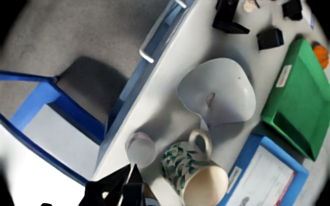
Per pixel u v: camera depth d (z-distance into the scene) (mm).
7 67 867
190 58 298
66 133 775
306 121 464
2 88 872
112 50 1083
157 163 308
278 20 365
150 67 371
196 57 302
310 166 514
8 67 869
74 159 805
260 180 413
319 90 474
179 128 313
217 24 291
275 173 434
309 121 472
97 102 1100
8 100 898
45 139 743
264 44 322
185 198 256
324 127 474
